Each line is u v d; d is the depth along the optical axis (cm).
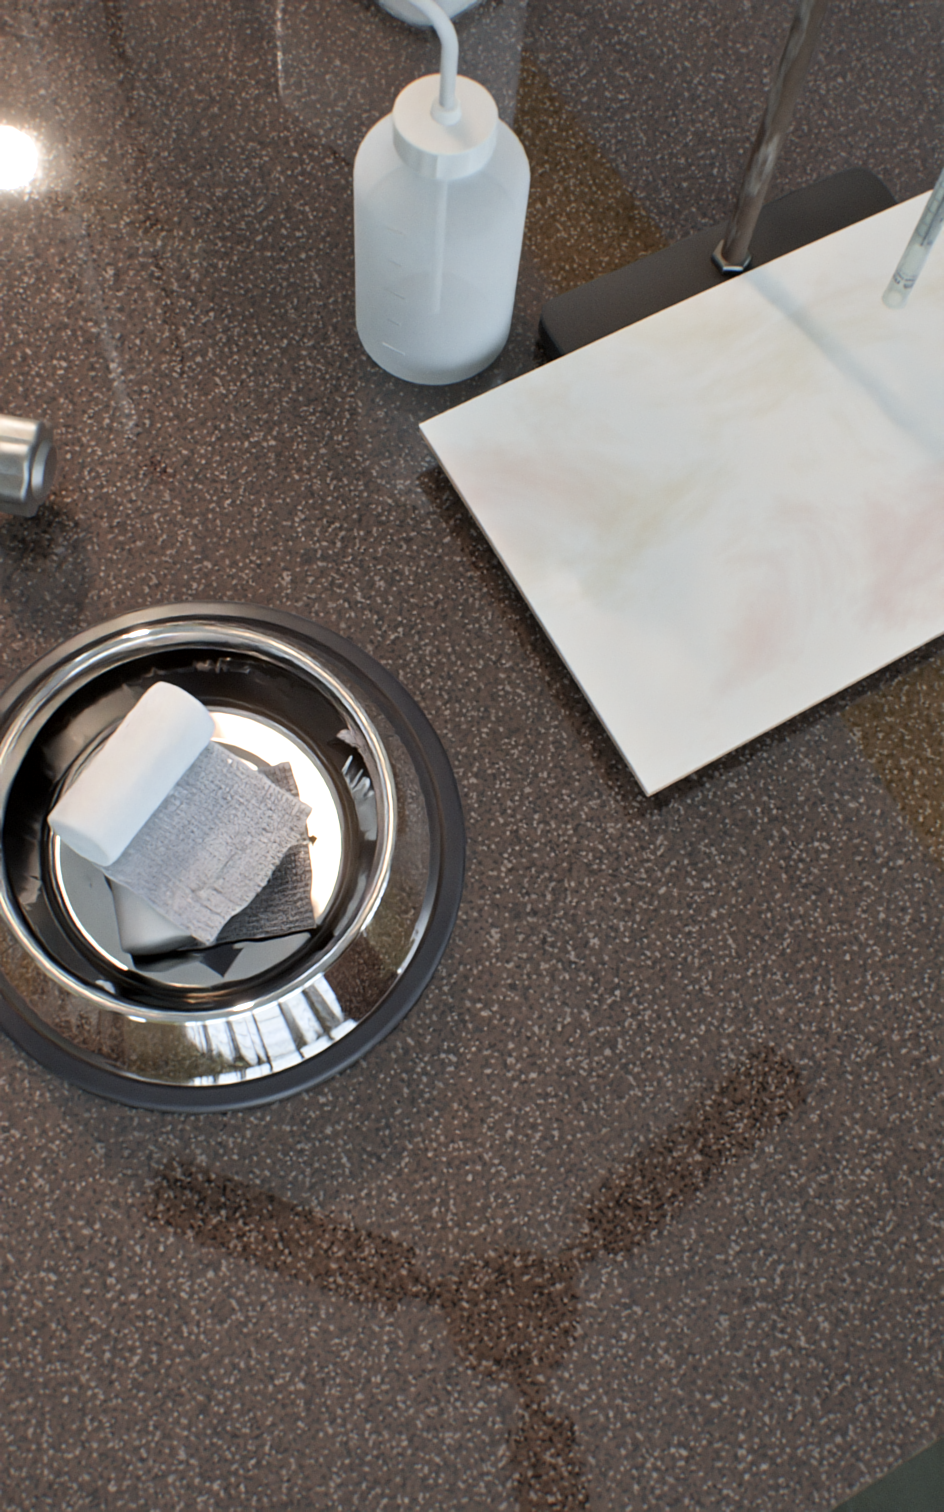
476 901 76.5
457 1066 74.3
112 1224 71.5
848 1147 74.2
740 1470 69.8
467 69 90.0
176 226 86.0
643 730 76.3
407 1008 74.2
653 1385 70.7
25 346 83.5
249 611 79.0
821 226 85.6
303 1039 72.1
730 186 88.7
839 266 84.1
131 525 81.0
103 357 83.6
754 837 78.1
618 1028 75.2
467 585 81.0
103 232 85.7
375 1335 70.7
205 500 81.5
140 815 70.3
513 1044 74.7
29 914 71.2
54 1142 72.3
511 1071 74.4
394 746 74.4
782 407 81.5
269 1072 72.7
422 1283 71.5
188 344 84.0
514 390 80.9
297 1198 72.3
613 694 76.7
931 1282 72.6
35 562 80.1
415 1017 74.8
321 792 77.0
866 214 86.0
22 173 86.6
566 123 89.3
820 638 78.0
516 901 76.6
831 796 78.9
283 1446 69.2
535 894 76.8
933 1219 73.4
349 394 83.6
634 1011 75.5
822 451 80.9
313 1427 69.5
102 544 80.6
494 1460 69.5
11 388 82.8
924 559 79.6
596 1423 70.1
